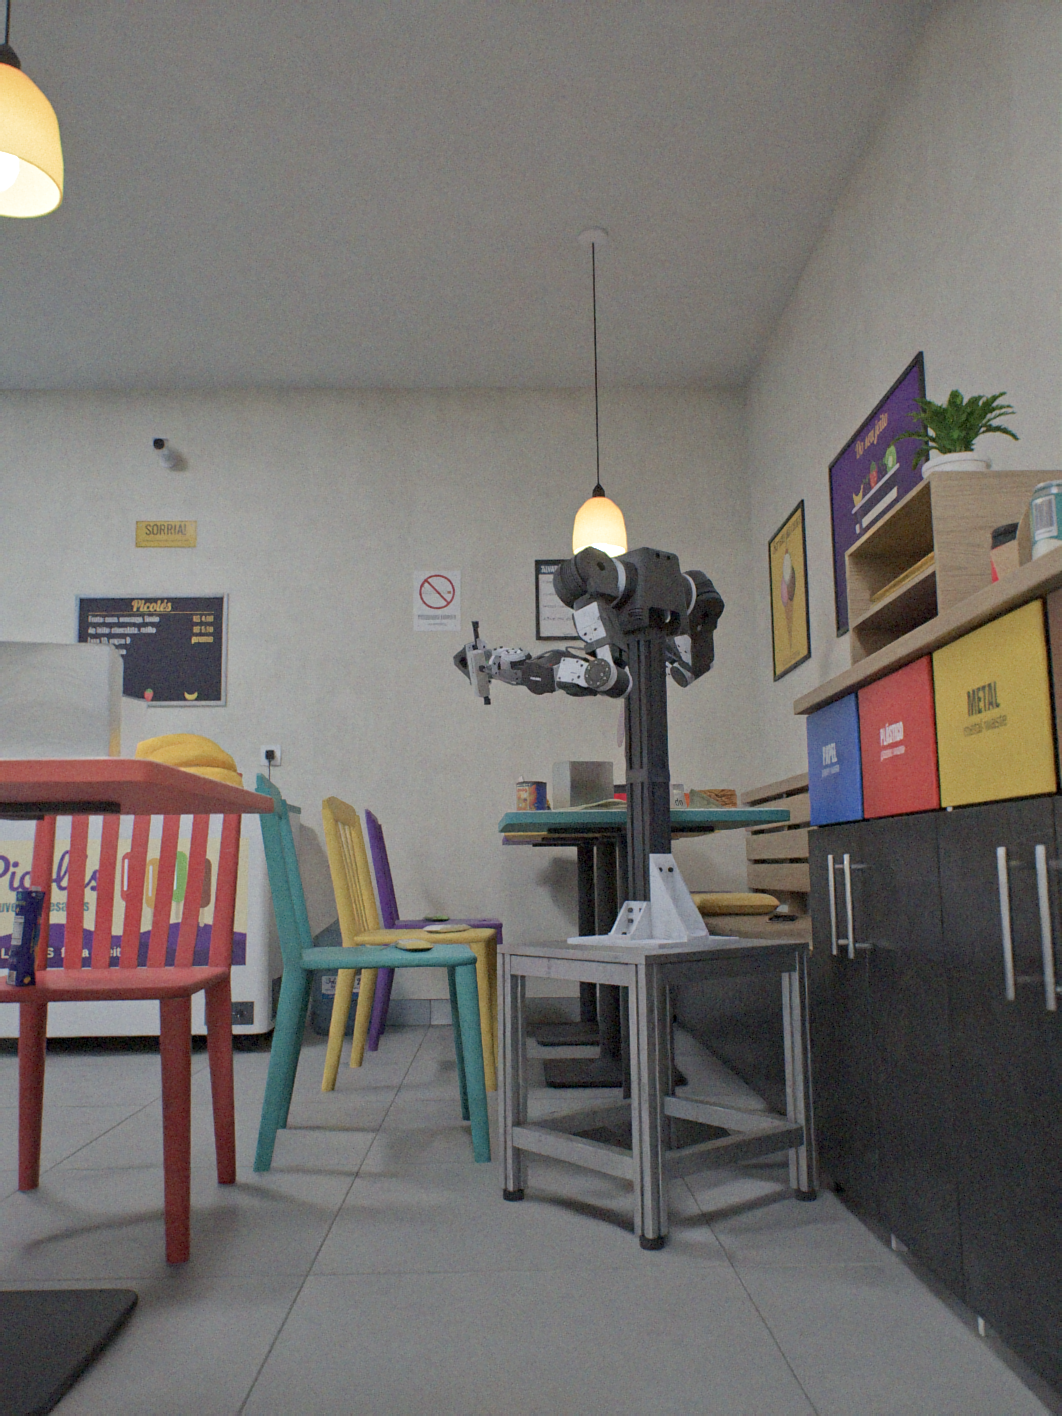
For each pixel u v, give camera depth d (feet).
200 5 8.956
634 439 16.036
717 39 9.395
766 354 14.899
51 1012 12.672
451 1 8.948
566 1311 5.197
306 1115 9.462
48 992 6.108
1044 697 4.152
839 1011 6.696
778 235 12.326
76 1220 6.663
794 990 6.999
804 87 9.988
